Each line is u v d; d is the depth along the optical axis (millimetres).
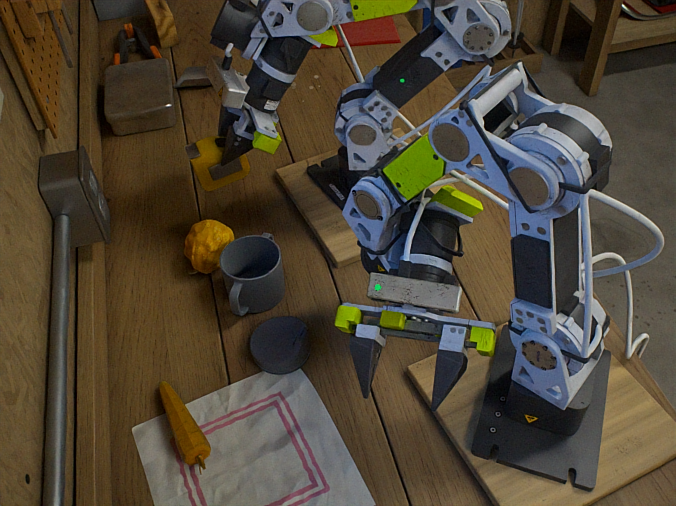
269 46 843
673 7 2669
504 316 867
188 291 922
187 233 999
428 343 844
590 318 579
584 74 2706
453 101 858
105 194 1068
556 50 2921
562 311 637
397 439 757
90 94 1159
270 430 772
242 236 989
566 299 635
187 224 1012
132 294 923
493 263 930
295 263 948
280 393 804
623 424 740
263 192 1054
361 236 735
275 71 849
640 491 704
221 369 833
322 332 864
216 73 855
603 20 2506
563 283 618
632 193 2317
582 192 509
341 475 730
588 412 742
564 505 683
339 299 914
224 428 775
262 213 1021
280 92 860
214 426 778
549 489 695
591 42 2611
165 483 734
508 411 738
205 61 1327
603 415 739
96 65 1297
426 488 717
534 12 2870
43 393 652
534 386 689
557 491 693
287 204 1032
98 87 1262
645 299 2003
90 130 1086
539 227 569
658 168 2398
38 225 759
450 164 592
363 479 727
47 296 734
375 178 681
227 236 909
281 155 1114
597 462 703
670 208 2259
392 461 740
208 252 902
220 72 848
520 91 573
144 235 1001
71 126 1058
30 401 612
